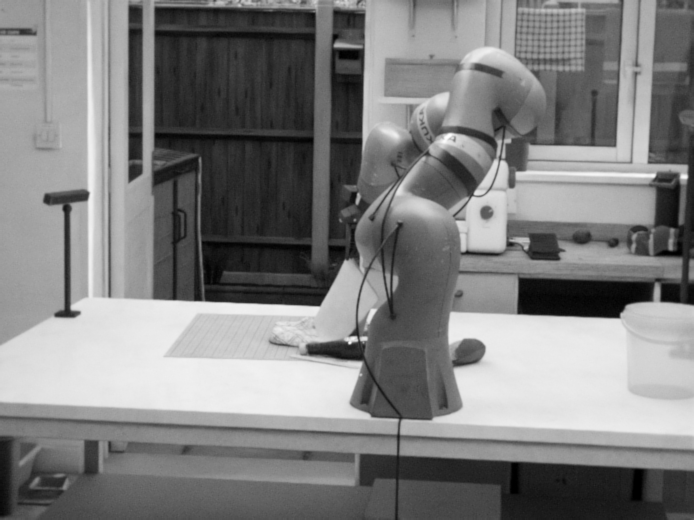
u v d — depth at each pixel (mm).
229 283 8927
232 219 8914
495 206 4376
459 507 3582
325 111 8719
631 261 4347
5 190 4999
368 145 3423
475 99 3074
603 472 4439
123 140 5223
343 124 8779
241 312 4124
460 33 4796
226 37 8765
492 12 4916
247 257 8939
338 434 2961
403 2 4798
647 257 4446
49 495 4835
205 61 8794
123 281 5296
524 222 4847
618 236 4827
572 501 4150
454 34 4793
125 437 3010
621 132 4948
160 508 3999
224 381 3246
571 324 4056
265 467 5233
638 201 4826
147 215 6088
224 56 8781
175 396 3094
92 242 5048
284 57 8748
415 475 4438
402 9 4801
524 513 4029
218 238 8914
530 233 4446
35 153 4972
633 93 4927
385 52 4825
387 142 3384
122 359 3455
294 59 8751
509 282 4331
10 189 4997
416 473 4437
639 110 4921
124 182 5250
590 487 4446
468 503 3616
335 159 8809
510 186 4422
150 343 3653
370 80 4842
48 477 4920
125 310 4114
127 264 5378
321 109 8719
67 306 3992
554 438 2905
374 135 3408
